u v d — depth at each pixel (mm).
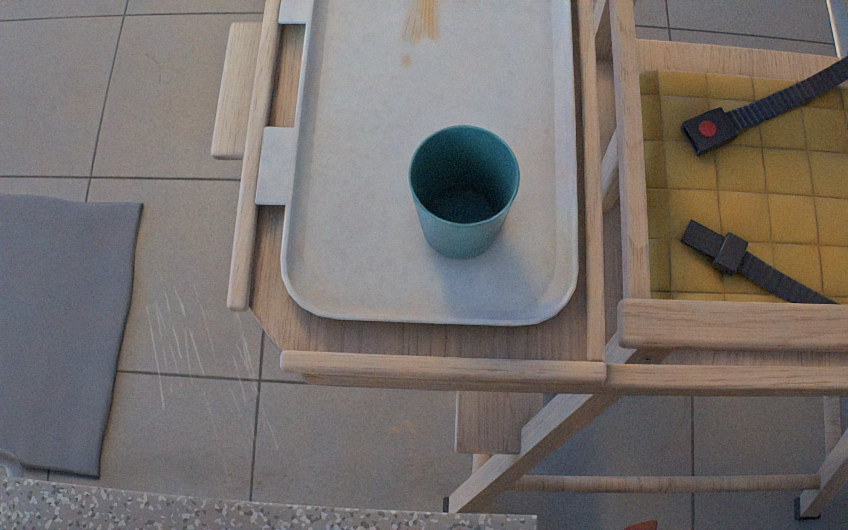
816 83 860
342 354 599
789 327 629
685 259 811
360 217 640
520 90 670
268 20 683
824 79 859
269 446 1345
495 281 623
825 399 1140
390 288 623
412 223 638
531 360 597
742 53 914
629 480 1145
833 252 810
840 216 822
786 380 615
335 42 686
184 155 1502
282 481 1328
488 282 623
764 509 1298
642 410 1353
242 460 1339
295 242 631
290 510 436
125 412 1364
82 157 1505
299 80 661
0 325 1405
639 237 689
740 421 1343
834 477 1069
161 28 1586
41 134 1522
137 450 1344
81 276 1429
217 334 1402
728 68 908
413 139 659
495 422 1009
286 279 611
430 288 623
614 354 730
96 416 1352
